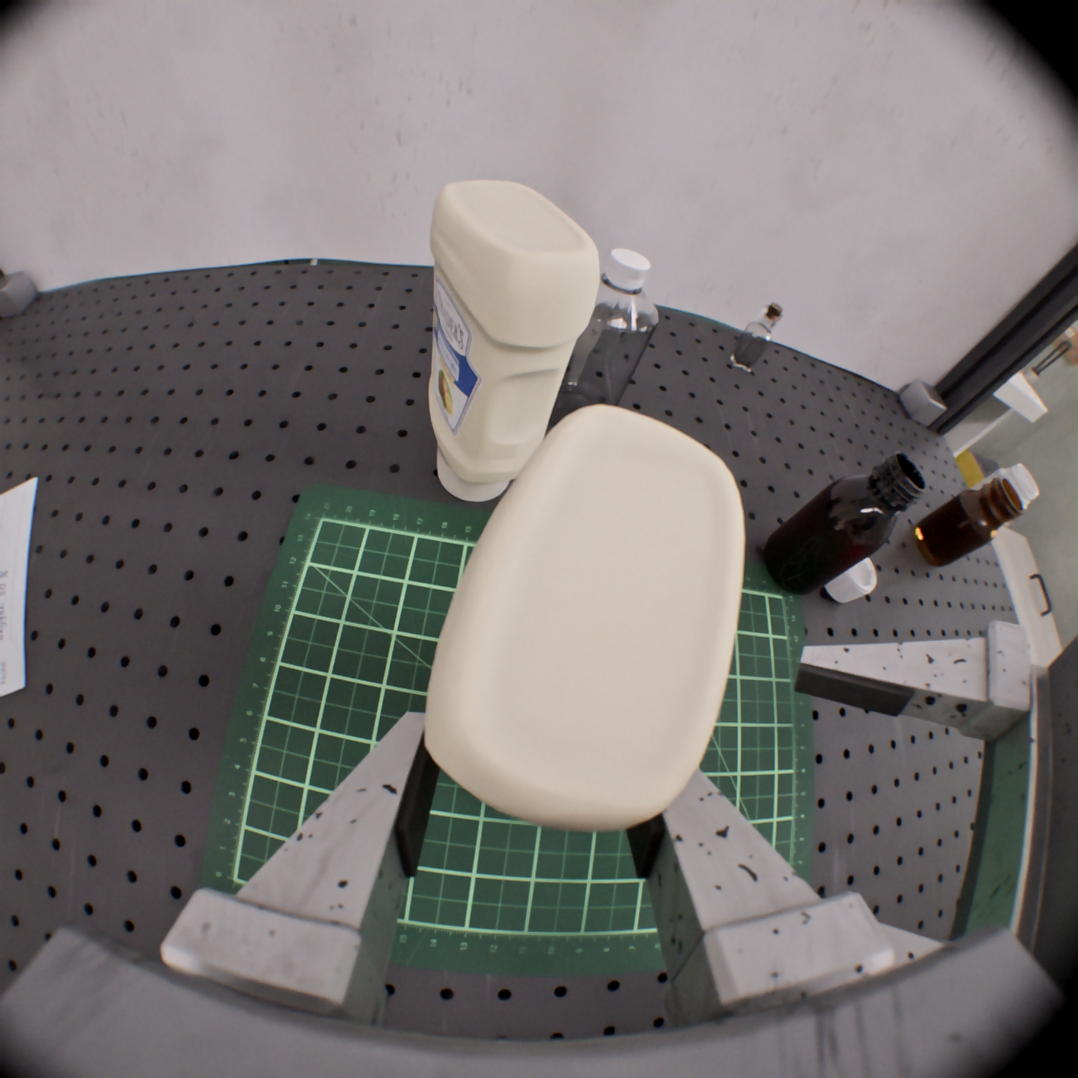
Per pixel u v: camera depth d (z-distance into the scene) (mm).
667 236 291
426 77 192
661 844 59
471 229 105
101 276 300
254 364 261
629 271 174
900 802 182
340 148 236
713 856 50
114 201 233
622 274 176
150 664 171
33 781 134
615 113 207
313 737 169
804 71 151
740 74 166
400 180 262
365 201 277
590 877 157
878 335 328
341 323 287
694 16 138
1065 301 179
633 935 145
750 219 264
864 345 344
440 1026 120
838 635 228
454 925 142
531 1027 123
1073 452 867
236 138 215
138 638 175
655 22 146
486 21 159
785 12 122
